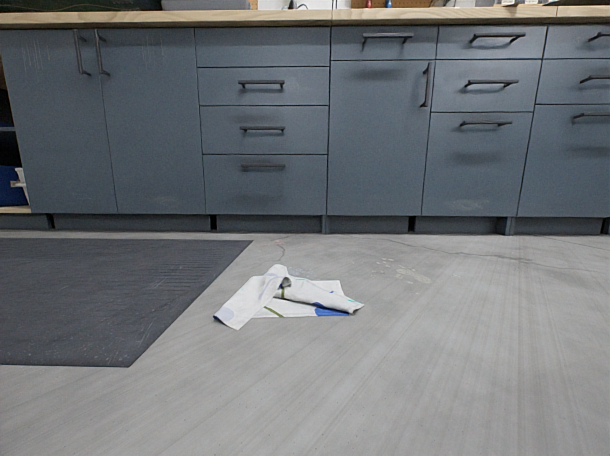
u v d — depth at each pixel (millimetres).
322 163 920
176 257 626
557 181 911
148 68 876
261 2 1313
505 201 929
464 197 930
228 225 1043
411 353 270
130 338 288
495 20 812
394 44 843
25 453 167
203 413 197
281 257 647
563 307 378
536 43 832
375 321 336
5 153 1370
